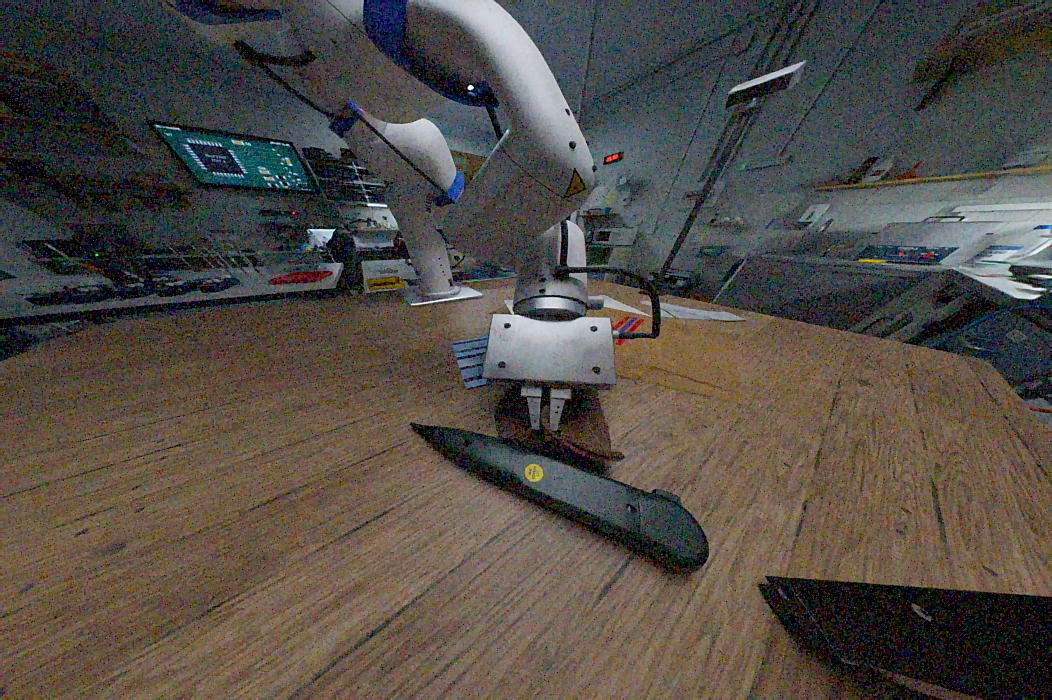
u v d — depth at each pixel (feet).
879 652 0.238
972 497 0.492
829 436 0.637
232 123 7.453
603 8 4.995
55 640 0.307
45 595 0.345
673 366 0.953
